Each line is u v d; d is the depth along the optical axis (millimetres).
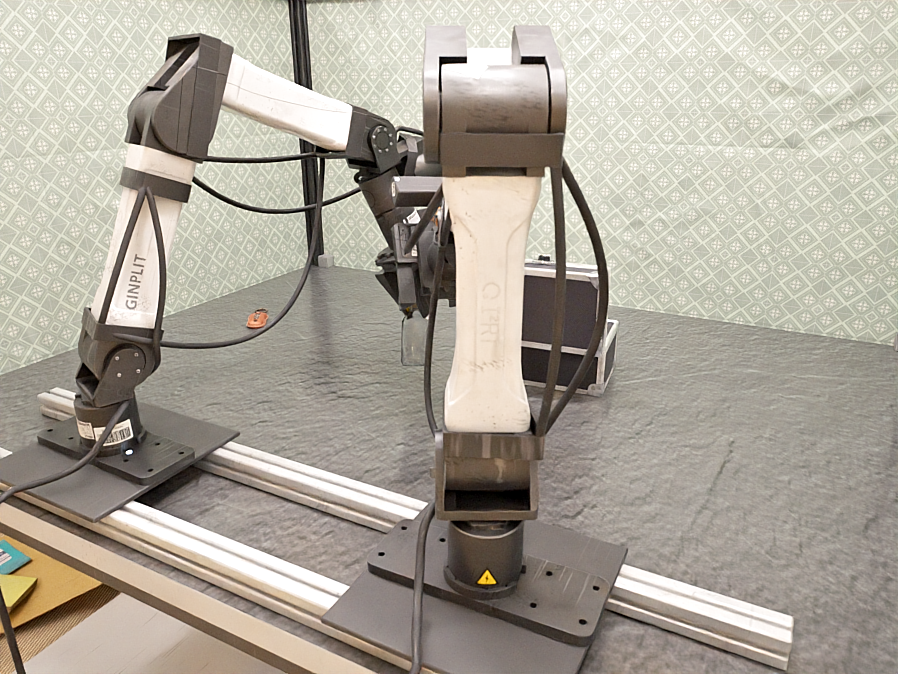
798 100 1118
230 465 765
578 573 558
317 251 1666
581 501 733
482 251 449
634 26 1199
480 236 444
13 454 759
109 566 666
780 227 1190
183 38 728
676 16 1163
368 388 1006
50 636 1506
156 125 668
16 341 1070
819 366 1080
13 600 1536
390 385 1016
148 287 724
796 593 600
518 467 514
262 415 925
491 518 521
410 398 974
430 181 832
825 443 849
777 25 1099
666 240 1289
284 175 1560
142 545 648
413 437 866
